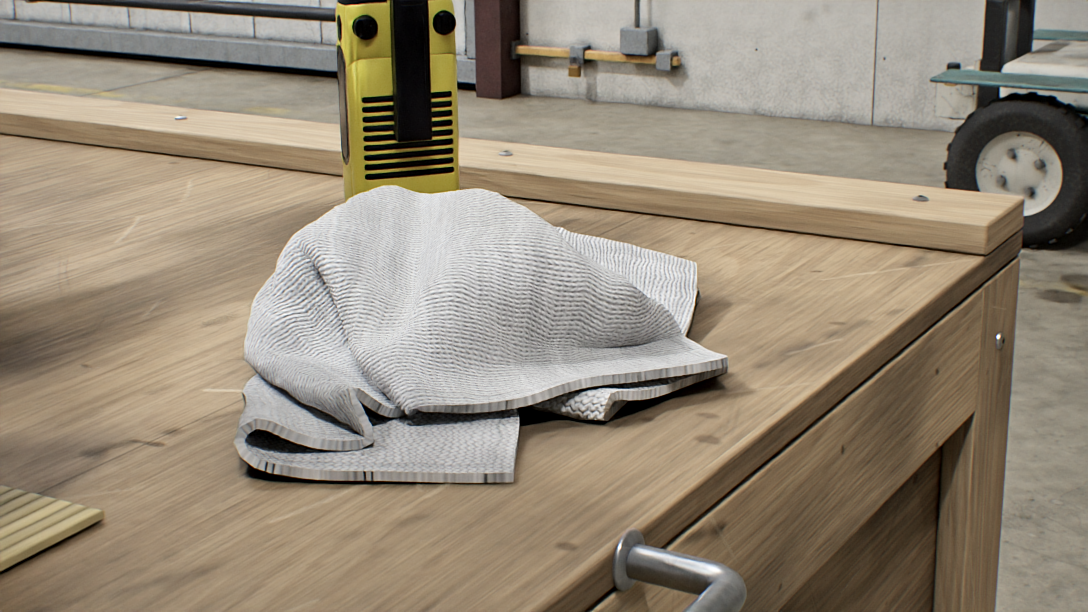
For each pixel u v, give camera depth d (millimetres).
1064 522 2349
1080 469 2528
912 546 912
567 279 698
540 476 615
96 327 794
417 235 741
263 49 6132
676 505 594
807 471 703
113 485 613
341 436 629
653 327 719
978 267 881
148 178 1099
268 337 687
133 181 1091
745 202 954
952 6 4876
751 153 4723
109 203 1034
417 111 907
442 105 923
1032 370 2955
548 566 544
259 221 986
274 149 1118
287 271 707
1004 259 923
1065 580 2179
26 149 1194
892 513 873
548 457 633
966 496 932
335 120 5276
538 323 693
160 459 636
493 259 695
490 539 564
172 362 744
